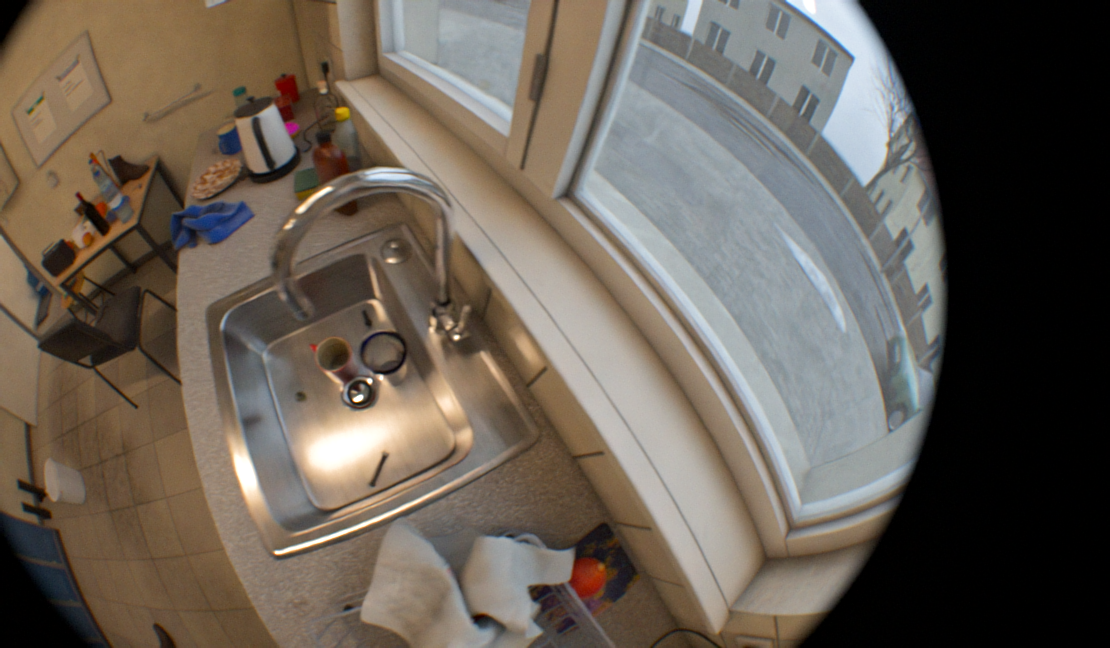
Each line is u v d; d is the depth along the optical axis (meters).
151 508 0.887
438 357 0.534
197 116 1.328
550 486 0.417
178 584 0.672
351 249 0.659
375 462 0.580
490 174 0.509
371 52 0.721
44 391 1.006
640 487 0.251
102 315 0.987
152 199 1.490
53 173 0.757
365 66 0.749
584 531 0.370
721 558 0.175
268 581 0.302
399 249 0.650
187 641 0.427
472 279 0.545
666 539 0.212
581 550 0.350
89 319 1.451
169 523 0.873
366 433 0.613
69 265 0.844
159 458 1.060
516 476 0.428
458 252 0.553
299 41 1.342
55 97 0.478
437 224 0.346
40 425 0.826
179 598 0.616
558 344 0.345
